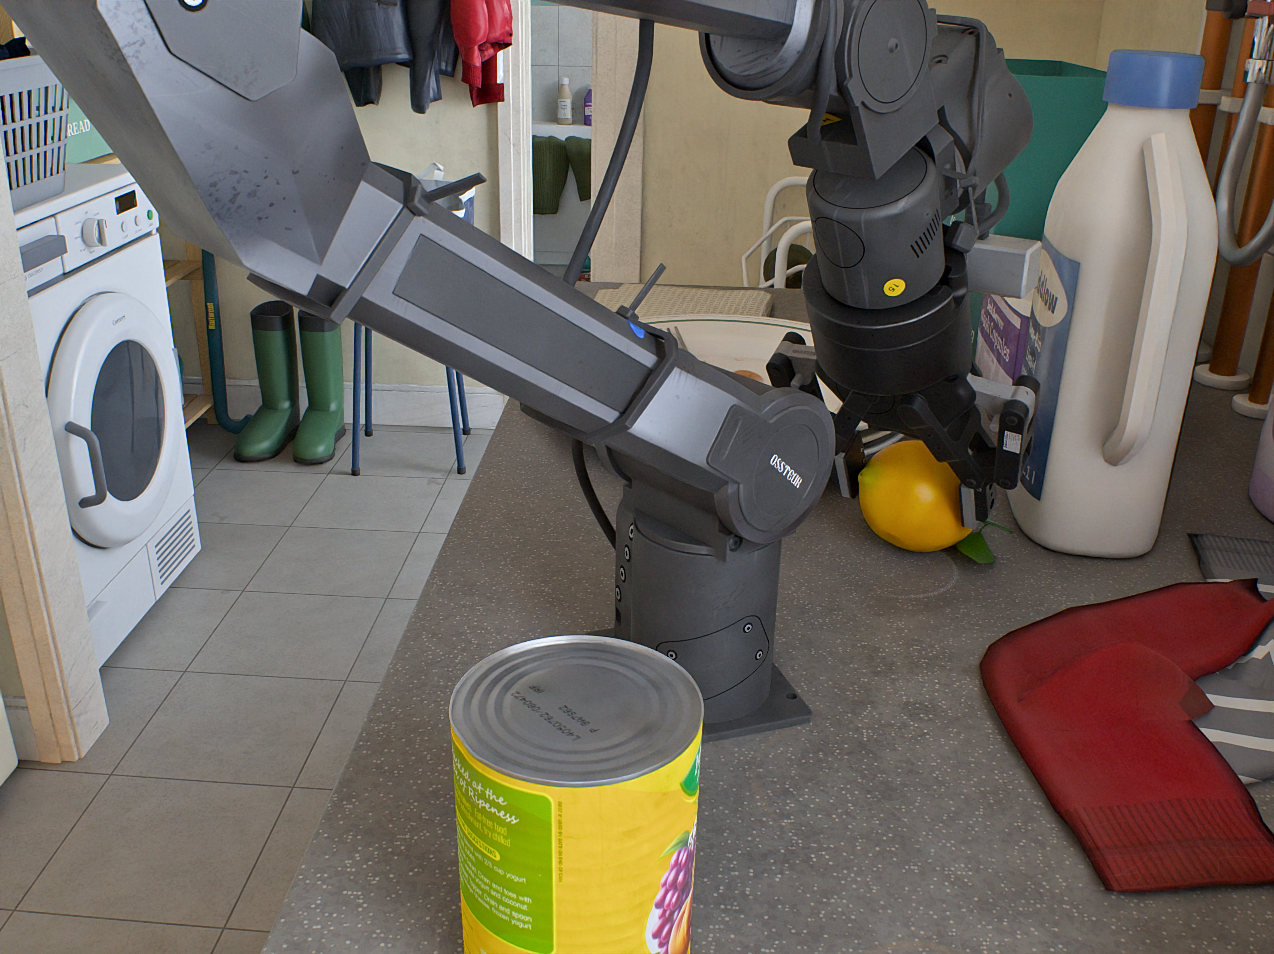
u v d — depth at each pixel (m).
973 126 0.500
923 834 0.449
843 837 0.447
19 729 1.870
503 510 0.706
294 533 2.676
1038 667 0.550
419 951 0.390
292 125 0.286
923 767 0.487
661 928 0.352
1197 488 0.757
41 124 1.831
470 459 3.091
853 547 0.671
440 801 0.461
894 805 0.464
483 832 0.337
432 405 3.272
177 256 3.156
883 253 0.495
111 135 0.309
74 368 1.911
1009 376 0.808
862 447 0.659
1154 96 0.593
